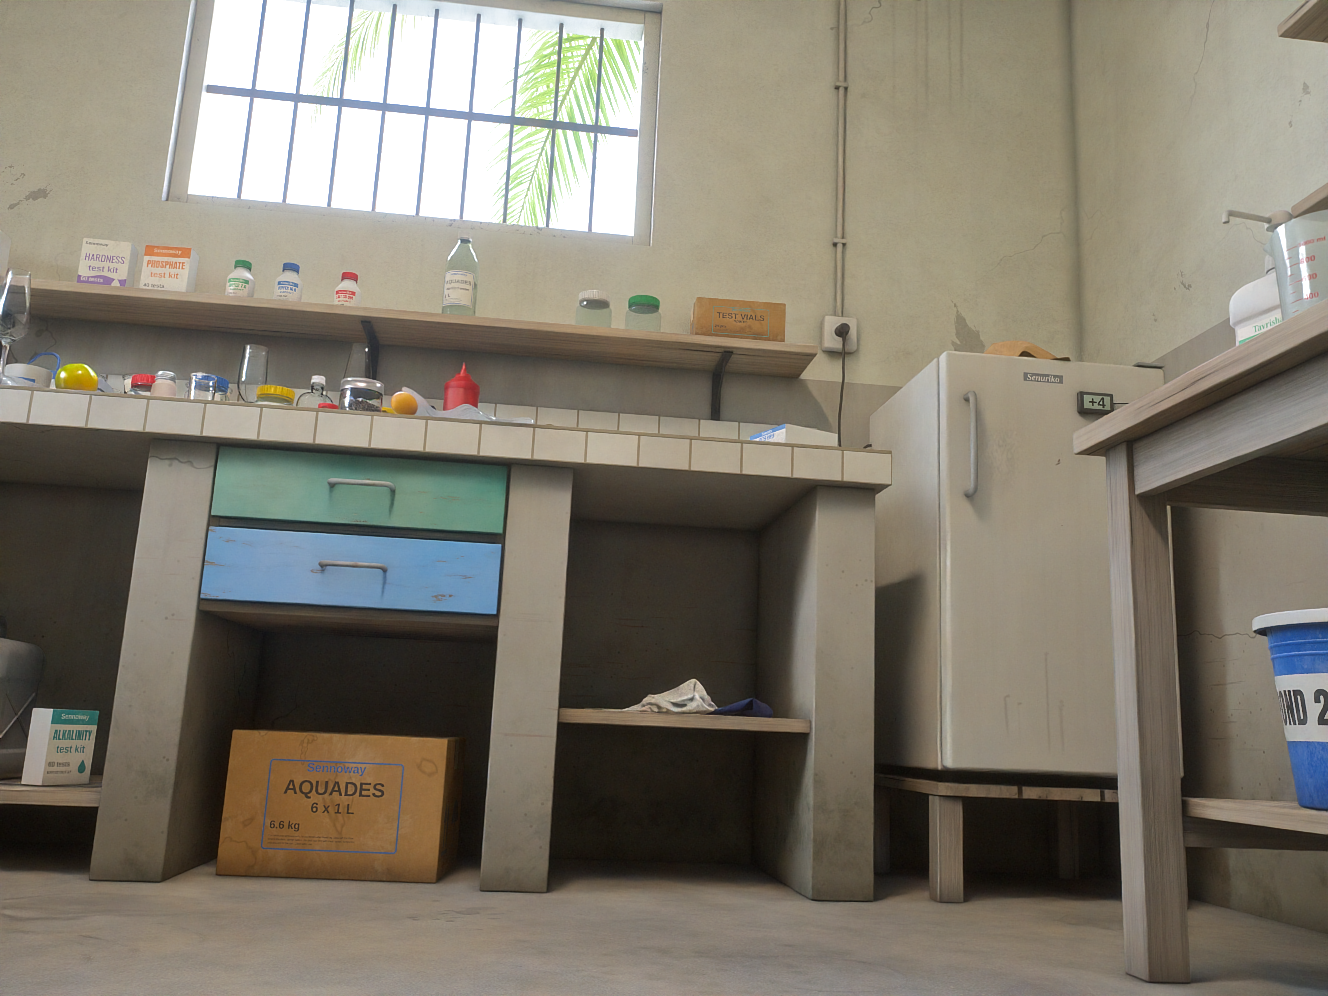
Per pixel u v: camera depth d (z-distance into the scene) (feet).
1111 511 5.398
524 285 9.308
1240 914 7.046
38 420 6.691
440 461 7.050
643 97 9.933
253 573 6.770
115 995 3.849
